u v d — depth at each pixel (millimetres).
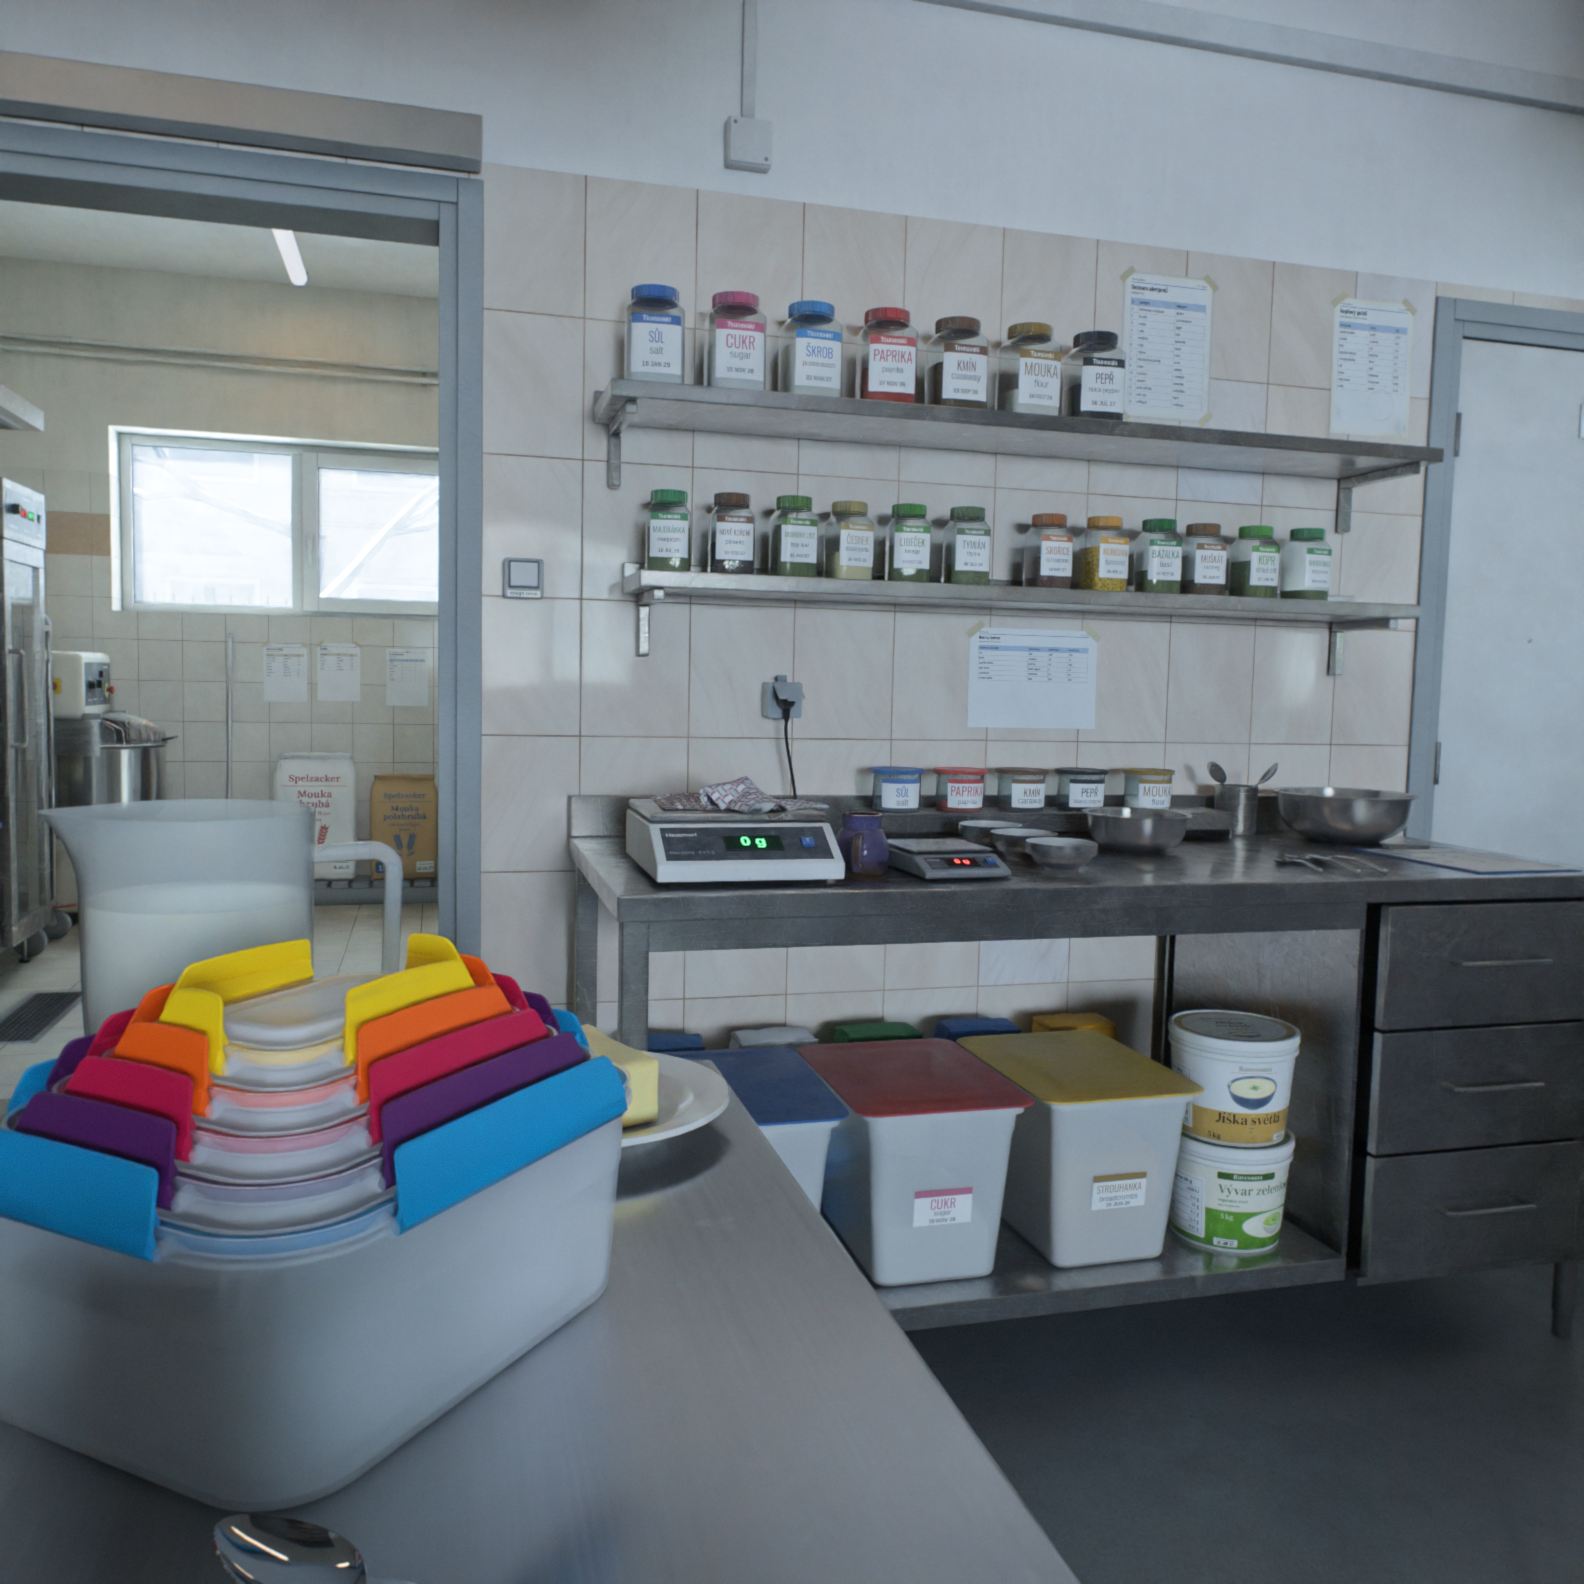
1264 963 2510
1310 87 2838
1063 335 2729
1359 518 2955
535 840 2524
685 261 2510
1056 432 2464
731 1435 480
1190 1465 1980
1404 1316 2471
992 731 2759
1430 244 2950
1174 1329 2400
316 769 6544
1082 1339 2356
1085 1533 1815
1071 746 2811
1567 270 3055
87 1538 415
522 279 2433
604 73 2445
